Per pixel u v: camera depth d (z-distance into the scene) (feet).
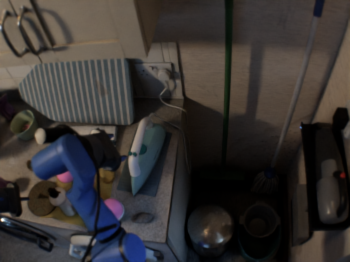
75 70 3.719
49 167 1.969
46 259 6.020
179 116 4.025
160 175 3.574
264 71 3.597
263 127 4.611
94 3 1.893
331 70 3.348
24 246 6.219
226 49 3.089
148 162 3.484
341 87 3.032
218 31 3.179
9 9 1.907
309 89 3.731
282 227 5.383
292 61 3.375
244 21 3.007
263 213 5.476
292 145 4.944
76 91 3.877
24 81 3.943
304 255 4.004
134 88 4.158
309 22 2.847
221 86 3.947
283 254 5.036
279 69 3.525
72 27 2.092
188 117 4.635
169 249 4.207
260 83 3.791
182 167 4.453
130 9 1.892
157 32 3.295
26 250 6.162
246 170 5.919
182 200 4.627
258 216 5.594
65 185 3.647
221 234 4.797
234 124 4.642
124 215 3.361
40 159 1.982
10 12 1.933
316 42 3.056
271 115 4.327
